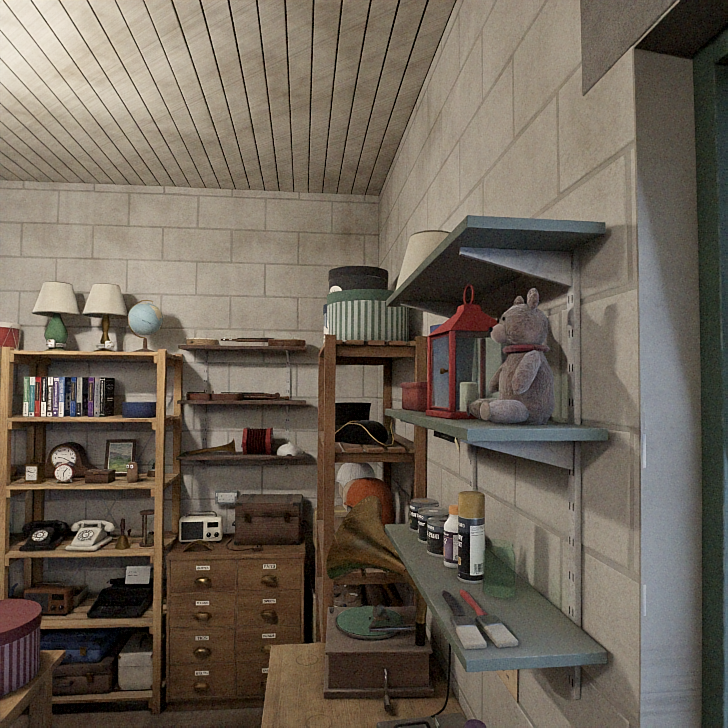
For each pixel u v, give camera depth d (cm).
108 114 253.7
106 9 181.9
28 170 319.7
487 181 146.3
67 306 307.0
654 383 78.8
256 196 352.7
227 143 284.5
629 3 80.9
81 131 270.7
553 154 107.3
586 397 93.8
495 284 128.0
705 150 78.7
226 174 326.2
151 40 198.7
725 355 75.5
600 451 89.1
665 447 78.7
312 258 355.3
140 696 292.0
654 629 77.5
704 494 78.3
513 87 128.5
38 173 324.3
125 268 342.0
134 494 337.6
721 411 75.3
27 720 283.1
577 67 97.9
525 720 116.7
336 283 266.9
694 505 78.9
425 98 223.9
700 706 77.9
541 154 112.8
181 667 294.0
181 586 295.5
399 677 168.8
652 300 79.2
